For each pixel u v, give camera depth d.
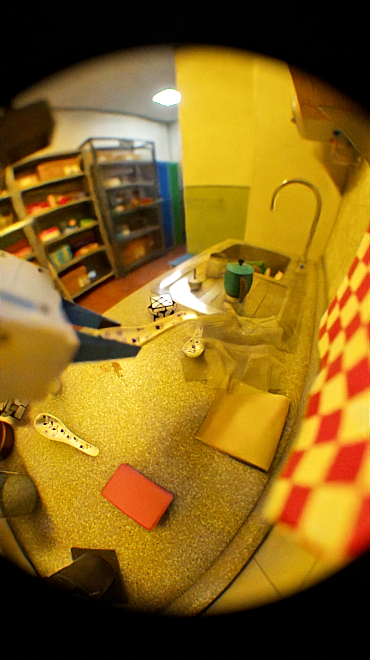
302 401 0.257
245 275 0.425
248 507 0.160
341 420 0.065
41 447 0.223
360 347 0.074
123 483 0.177
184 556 0.113
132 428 0.264
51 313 0.083
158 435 0.255
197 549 0.121
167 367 0.353
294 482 0.062
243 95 0.485
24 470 0.183
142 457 0.228
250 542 0.100
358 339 0.080
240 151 0.851
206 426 0.256
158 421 0.273
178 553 0.117
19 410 0.258
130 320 0.467
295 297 0.501
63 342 0.081
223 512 0.160
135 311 0.494
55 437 0.230
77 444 0.230
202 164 1.088
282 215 0.701
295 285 0.556
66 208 1.711
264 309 0.473
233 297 0.491
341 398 0.075
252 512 0.149
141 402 0.299
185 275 0.639
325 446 0.064
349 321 0.103
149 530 0.144
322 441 0.070
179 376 0.336
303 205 0.596
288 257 0.769
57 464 0.205
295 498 0.051
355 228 0.279
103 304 2.083
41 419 0.234
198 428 0.260
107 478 0.200
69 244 1.988
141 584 0.075
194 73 0.435
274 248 0.854
